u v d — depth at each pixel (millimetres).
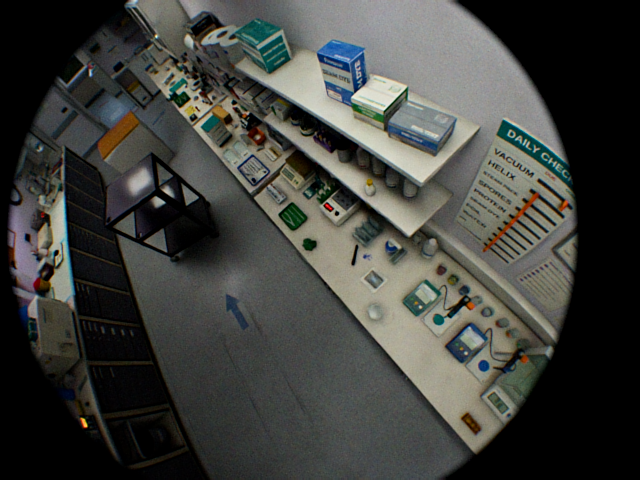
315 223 1667
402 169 665
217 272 2861
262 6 1037
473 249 1098
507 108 527
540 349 849
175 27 1932
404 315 1284
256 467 1946
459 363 1113
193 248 3121
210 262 2949
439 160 639
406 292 1324
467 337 1107
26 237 2646
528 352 938
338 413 1939
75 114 4621
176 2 1786
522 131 522
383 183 1065
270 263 2682
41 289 2355
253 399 2195
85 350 1967
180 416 2336
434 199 965
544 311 886
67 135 4787
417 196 993
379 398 1889
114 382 1990
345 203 1557
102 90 6920
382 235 1488
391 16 603
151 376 2411
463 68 554
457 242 1149
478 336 1085
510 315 1108
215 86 2689
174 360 2604
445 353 1151
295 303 2423
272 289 2558
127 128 3432
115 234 3793
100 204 3908
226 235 3027
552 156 483
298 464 1865
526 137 523
